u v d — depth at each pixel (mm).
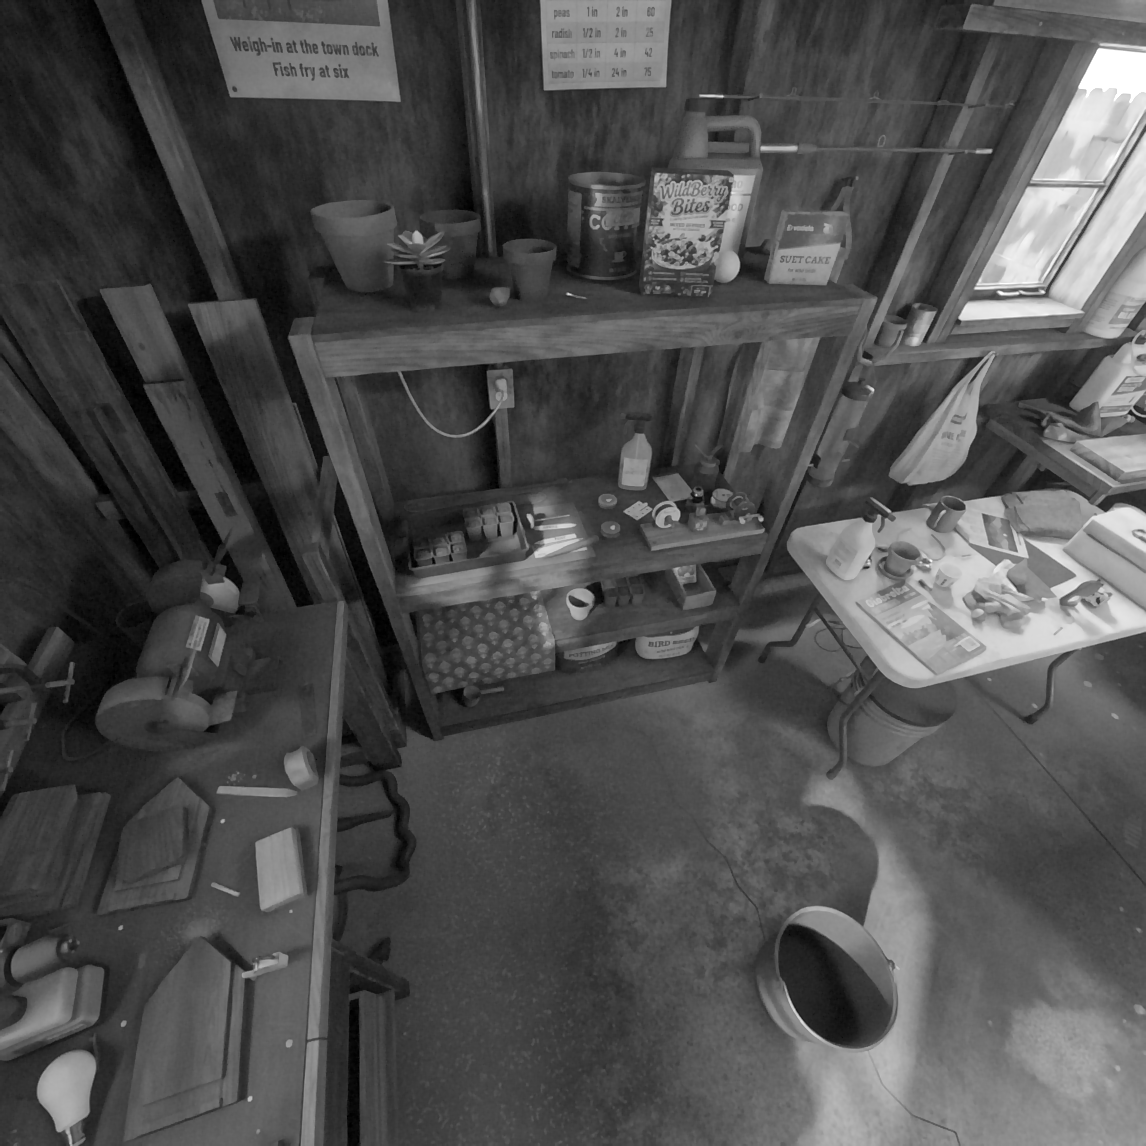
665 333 1011
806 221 1021
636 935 1523
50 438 1241
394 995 1270
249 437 1319
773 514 1497
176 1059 691
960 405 1860
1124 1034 1371
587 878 1626
